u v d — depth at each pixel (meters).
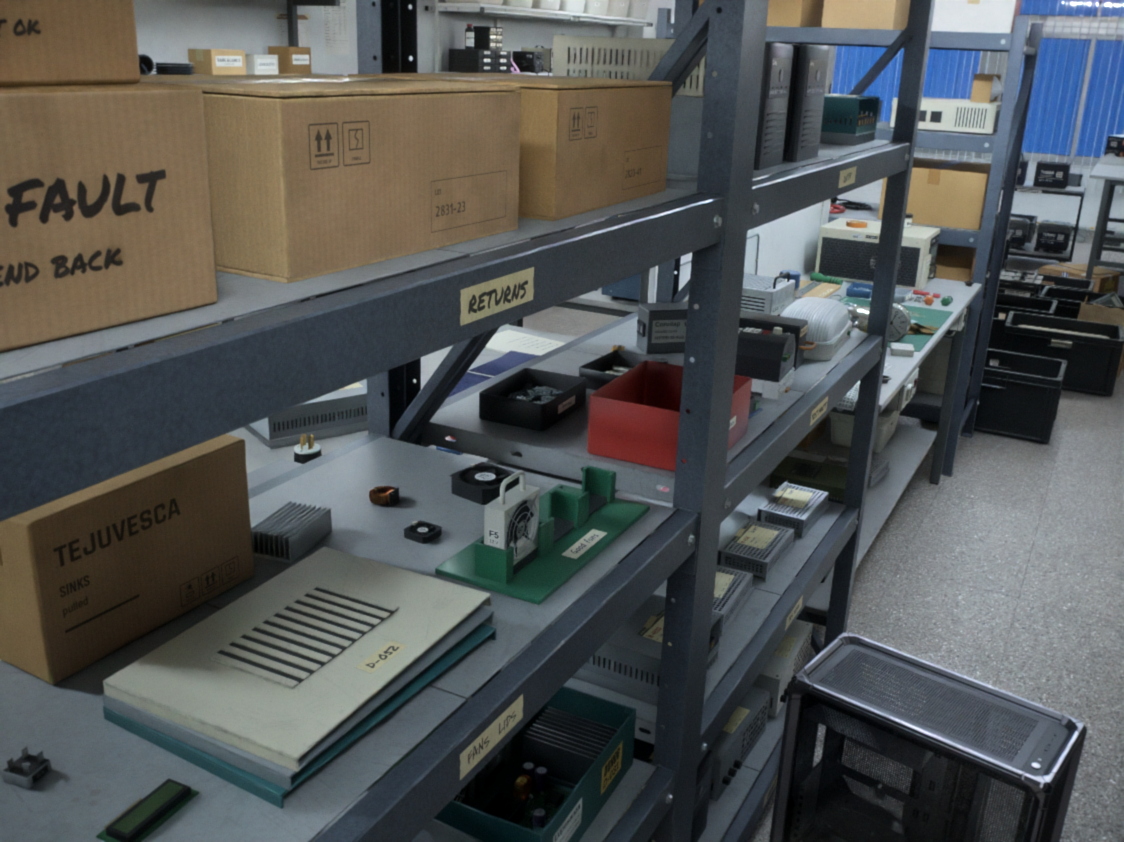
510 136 0.986
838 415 4.082
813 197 1.726
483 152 0.952
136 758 0.946
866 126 2.249
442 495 1.524
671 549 1.428
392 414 1.784
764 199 1.498
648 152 1.282
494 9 6.545
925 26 2.273
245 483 1.229
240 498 1.226
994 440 4.935
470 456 2.401
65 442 0.543
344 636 1.069
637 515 1.465
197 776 0.927
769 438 1.807
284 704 0.957
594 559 1.351
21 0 0.571
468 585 1.274
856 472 2.635
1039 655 3.145
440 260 0.869
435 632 1.085
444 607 1.134
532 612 1.219
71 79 0.609
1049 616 3.371
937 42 4.035
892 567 3.661
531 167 1.080
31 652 1.046
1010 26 3.959
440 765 0.967
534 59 7.124
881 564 3.680
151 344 0.613
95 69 0.624
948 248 4.480
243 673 1.002
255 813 0.885
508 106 0.973
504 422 1.815
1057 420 5.249
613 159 1.192
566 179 1.094
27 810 0.877
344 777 0.933
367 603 1.133
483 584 1.266
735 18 1.284
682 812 1.717
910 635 3.231
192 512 1.163
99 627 1.081
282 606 1.123
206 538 1.189
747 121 1.361
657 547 1.395
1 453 0.511
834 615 2.776
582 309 3.657
